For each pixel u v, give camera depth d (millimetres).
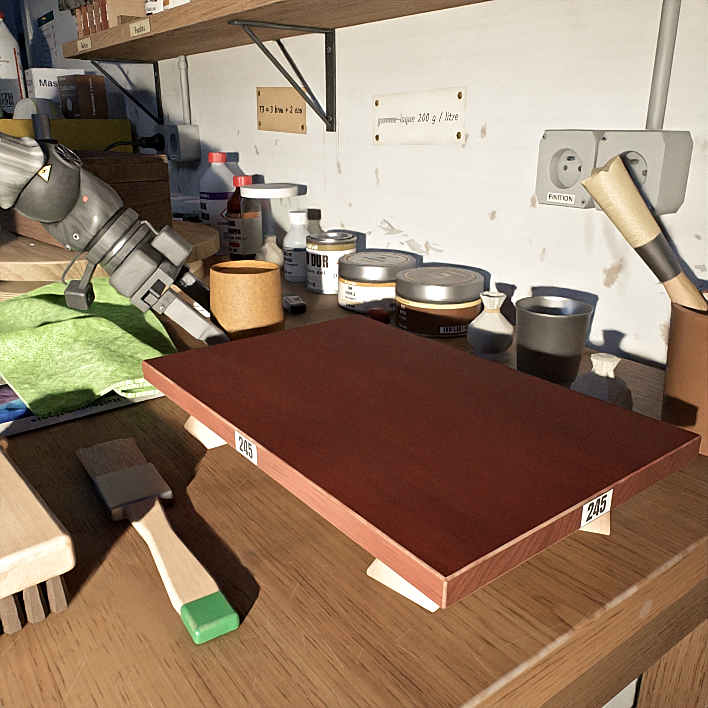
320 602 345
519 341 639
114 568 371
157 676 299
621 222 487
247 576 364
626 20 650
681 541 395
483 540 301
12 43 1751
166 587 347
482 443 392
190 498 439
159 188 948
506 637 321
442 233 912
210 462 486
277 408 440
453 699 287
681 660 611
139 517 401
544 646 316
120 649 314
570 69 708
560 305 665
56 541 319
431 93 875
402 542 300
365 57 967
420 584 291
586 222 730
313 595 350
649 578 365
